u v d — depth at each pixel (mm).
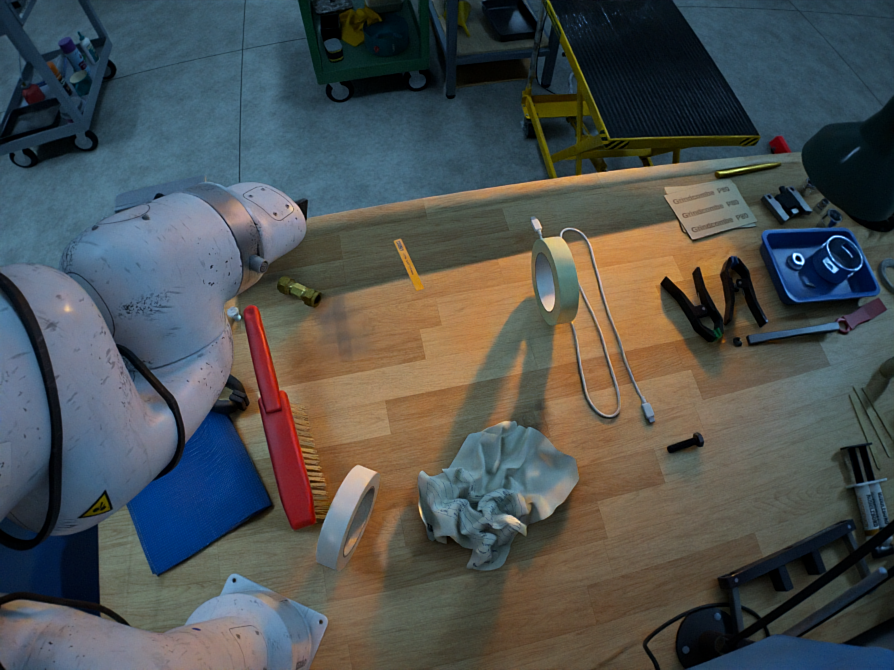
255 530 575
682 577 556
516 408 644
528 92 1964
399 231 758
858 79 2387
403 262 734
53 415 168
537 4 2517
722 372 667
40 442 164
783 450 620
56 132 1855
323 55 2068
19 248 1824
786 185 819
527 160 2012
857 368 671
